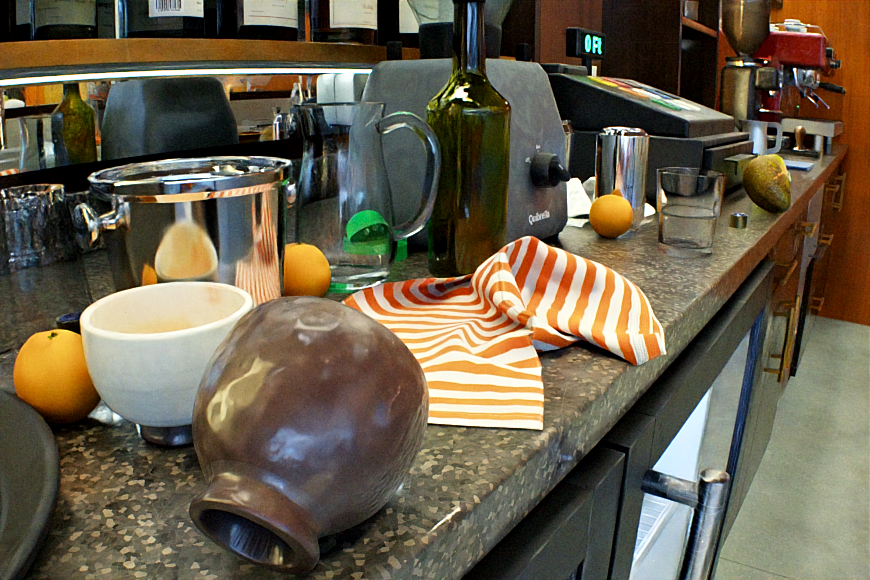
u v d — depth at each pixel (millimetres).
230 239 368
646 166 794
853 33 2842
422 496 285
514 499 314
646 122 1026
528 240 482
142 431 326
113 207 355
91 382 328
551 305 489
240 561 239
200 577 229
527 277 506
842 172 3050
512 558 315
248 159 456
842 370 2601
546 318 467
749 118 2291
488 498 291
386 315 508
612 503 408
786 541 1566
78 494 274
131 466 300
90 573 224
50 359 315
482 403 367
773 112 2452
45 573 221
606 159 790
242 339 235
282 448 214
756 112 2307
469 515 279
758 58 2433
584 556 384
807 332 2484
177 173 453
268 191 382
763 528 1630
